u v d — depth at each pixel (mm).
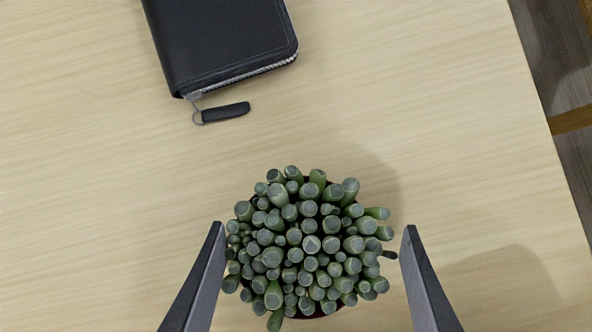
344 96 224
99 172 228
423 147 218
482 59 221
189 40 208
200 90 214
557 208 211
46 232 226
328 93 224
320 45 227
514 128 217
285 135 223
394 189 217
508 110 218
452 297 210
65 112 232
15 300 224
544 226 211
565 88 966
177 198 224
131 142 228
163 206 224
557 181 213
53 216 227
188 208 223
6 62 237
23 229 227
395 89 222
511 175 214
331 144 221
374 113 222
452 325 113
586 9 726
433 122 219
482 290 210
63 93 233
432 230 214
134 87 231
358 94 223
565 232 210
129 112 230
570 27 978
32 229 227
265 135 224
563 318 206
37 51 237
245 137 225
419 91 221
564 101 963
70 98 233
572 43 975
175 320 117
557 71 970
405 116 221
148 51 233
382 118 221
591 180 942
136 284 220
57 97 233
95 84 233
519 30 985
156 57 232
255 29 206
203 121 224
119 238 223
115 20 236
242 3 208
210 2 209
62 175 229
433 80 221
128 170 227
